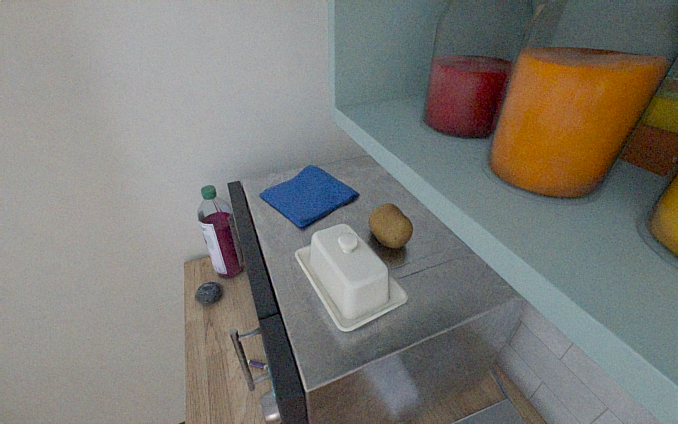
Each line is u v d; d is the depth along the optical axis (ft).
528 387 1.937
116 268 2.759
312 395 1.168
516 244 0.511
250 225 1.916
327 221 1.940
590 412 1.589
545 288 0.454
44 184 2.200
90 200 2.374
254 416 1.890
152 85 2.135
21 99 1.913
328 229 1.548
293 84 2.509
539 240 0.519
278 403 1.115
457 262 1.658
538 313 1.746
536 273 0.463
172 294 3.153
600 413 1.541
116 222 2.541
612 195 0.629
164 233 2.760
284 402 1.120
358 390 1.309
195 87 2.245
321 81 2.585
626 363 0.374
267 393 1.479
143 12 1.916
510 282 0.512
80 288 2.726
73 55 1.897
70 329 2.907
